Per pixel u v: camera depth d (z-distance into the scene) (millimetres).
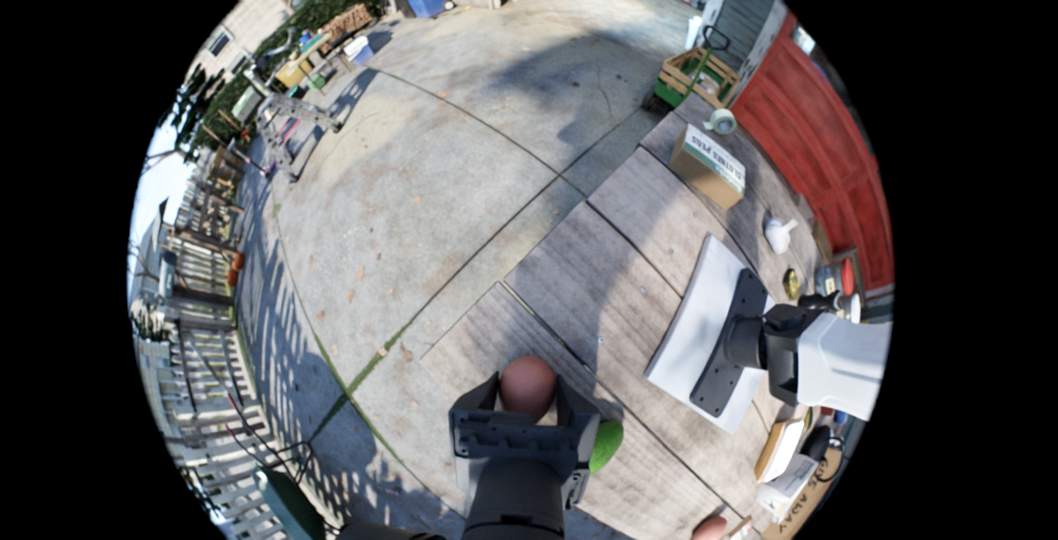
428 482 944
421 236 1183
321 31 1667
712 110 292
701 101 298
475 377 261
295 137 1665
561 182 1152
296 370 1145
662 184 276
